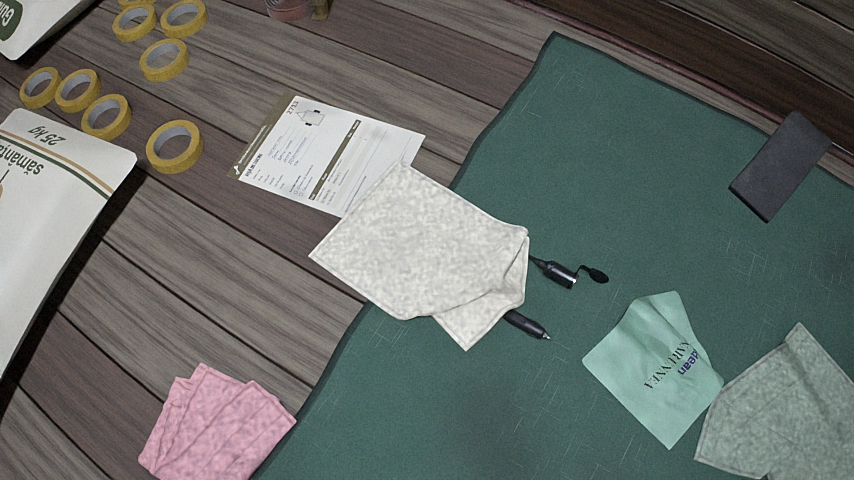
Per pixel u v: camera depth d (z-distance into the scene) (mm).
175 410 780
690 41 1051
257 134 1040
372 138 1032
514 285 885
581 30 1177
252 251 927
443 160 1010
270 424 774
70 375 819
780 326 854
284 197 976
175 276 905
